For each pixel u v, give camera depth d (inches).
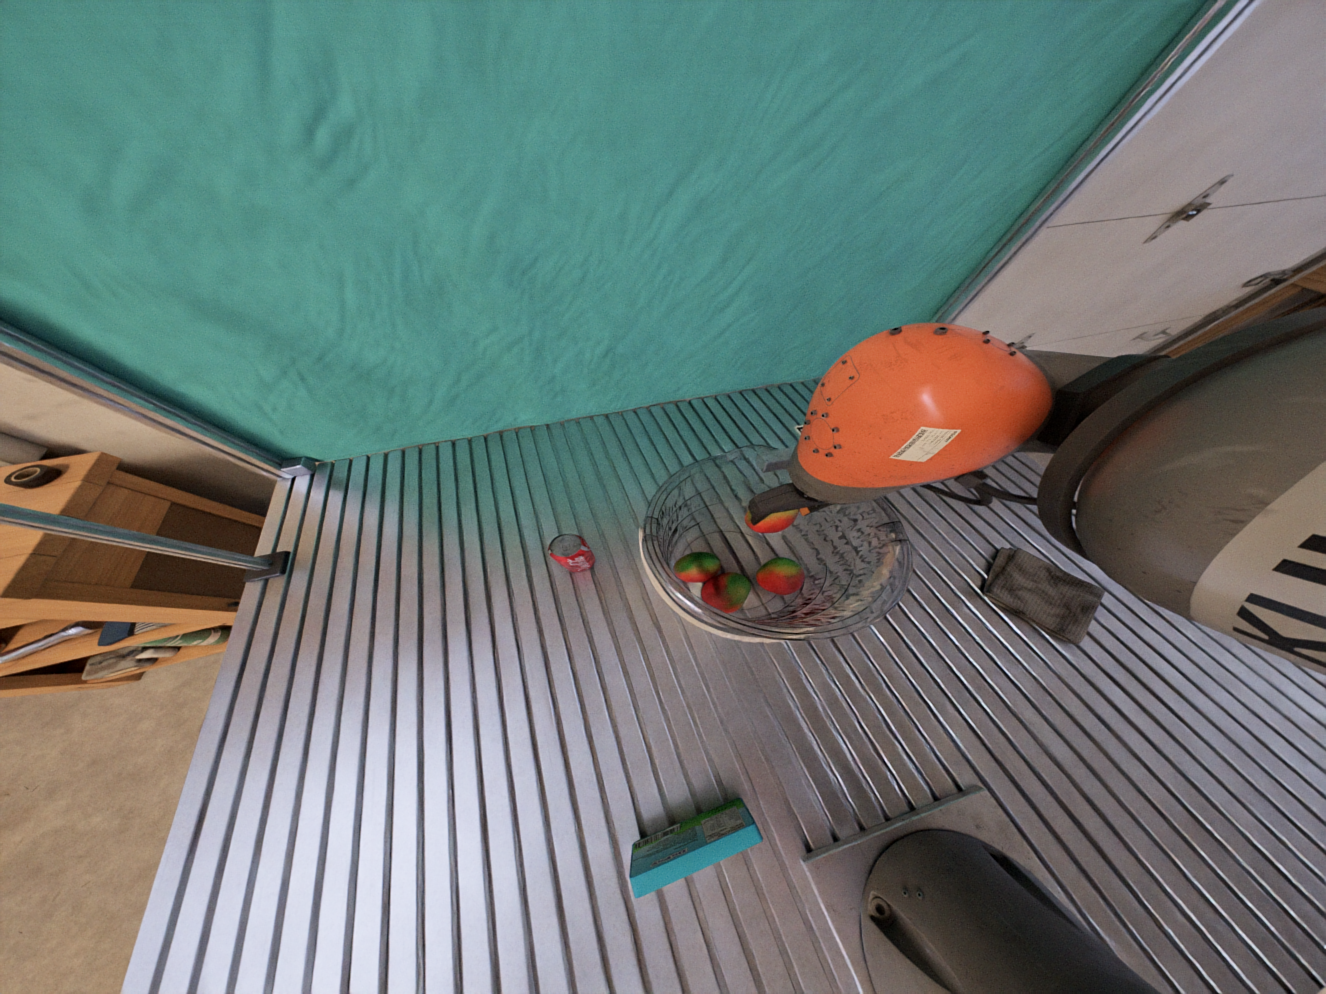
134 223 15.21
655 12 13.61
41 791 40.84
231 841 17.00
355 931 15.32
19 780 41.41
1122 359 7.66
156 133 13.27
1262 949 15.14
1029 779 18.50
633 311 25.53
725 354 32.16
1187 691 20.97
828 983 14.55
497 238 19.15
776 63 15.81
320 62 12.81
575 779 18.41
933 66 17.30
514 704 20.41
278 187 15.30
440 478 30.40
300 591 24.35
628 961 14.87
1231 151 32.96
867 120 18.56
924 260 28.14
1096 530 4.95
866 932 14.78
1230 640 22.71
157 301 17.86
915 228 25.15
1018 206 25.79
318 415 26.74
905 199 23.02
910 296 31.34
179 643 41.62
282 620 23.18
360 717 19.99
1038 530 27.57
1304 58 26.95
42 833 38.74
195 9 11.25
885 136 19.52
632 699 20.96
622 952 15.01
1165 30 18.33
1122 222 37.55
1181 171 33.53
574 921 15.52
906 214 23.95
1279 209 42.49
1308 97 30.01
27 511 15.33
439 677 21.22
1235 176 35.88
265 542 26.60
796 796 18.05
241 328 19.99
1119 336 62.94
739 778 18.47
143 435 31.89
